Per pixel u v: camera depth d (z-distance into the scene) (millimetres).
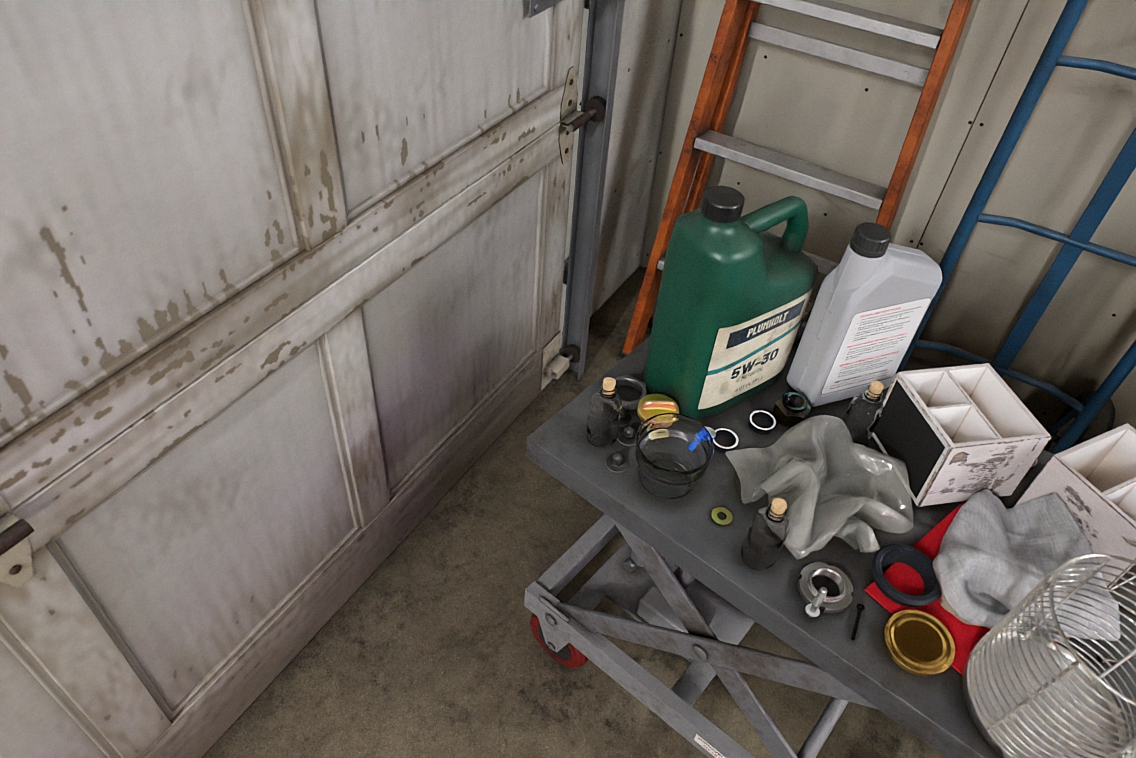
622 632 1195
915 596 853
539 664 1422
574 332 1871
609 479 967
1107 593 848
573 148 1602
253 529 1162
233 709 1295
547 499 1680
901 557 898
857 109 1694
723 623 1351
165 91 755
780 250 987
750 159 1587
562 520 1644
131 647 1039
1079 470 959
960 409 941
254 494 1129
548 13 1261
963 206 1694
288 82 861
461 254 1345
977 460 912
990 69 1519
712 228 866
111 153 734
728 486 970
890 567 897
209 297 907
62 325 763
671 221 1753
